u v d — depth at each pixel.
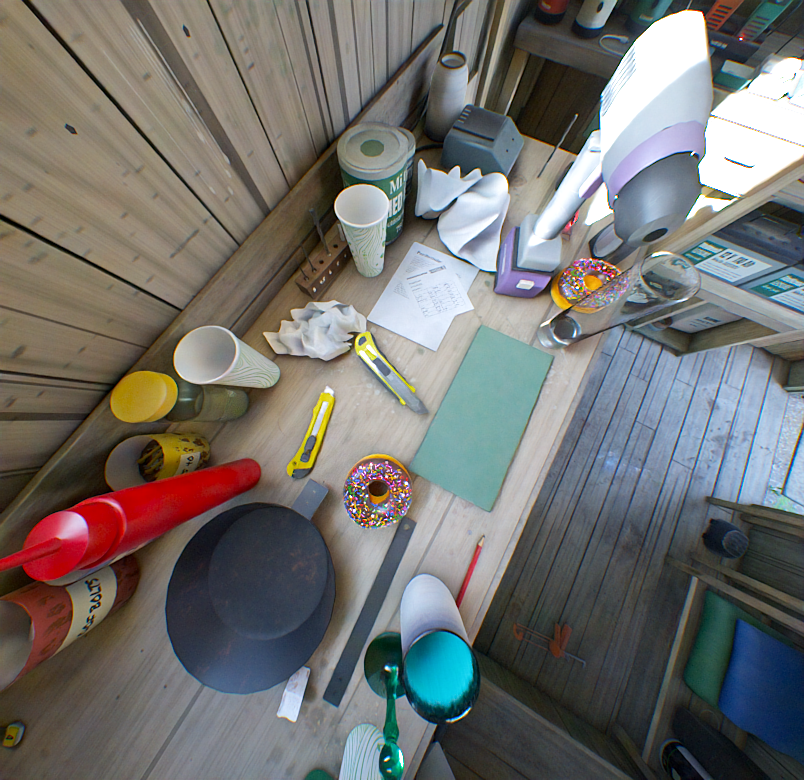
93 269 0.187
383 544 0.287
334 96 0.287
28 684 0.258
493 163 0.378
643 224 0.152
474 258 0.364
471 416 0.309
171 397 0.209
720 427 1.188
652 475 1.139
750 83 0.531
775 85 0.508
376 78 0.328
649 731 0.846
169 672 0.259
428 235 0.389
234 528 0.290
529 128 0.971
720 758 0.724
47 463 0.225
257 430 0.318
